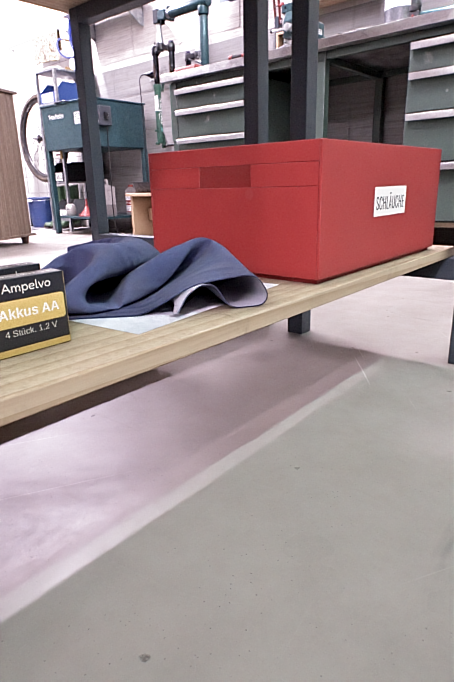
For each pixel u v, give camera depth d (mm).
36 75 3890
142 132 3664
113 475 618
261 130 1124
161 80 2670
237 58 2336
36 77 3892
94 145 1519
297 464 631
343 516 531
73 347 403
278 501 559
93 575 460
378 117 2584
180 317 485
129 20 3628
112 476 616
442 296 1507
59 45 4099
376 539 496
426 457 640
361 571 456
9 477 620
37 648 389
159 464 639
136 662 376
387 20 2360
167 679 362
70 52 4135
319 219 596
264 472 615
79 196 4523
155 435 714
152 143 3769
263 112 1118
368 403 798
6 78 4717
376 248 727
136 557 481
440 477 596
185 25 3317
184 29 3329
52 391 334
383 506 546
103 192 1571
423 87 1892
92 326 463
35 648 389
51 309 402
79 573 463
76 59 1457
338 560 470
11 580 457
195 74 2515
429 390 841
